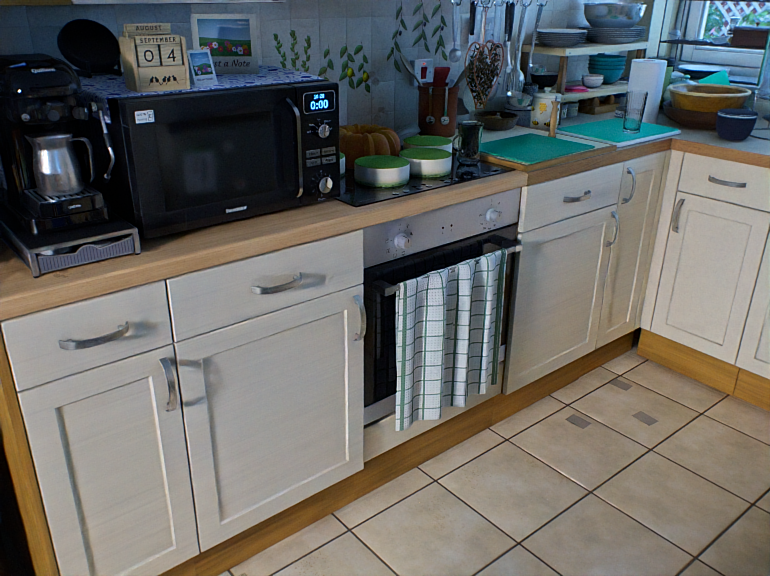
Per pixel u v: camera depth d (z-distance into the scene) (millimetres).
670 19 3140
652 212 2551
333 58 2181
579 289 2410
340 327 1737
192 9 1853
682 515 2033
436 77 2228
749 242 2370
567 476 2185
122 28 1757
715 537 1958
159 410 1471
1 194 1426
